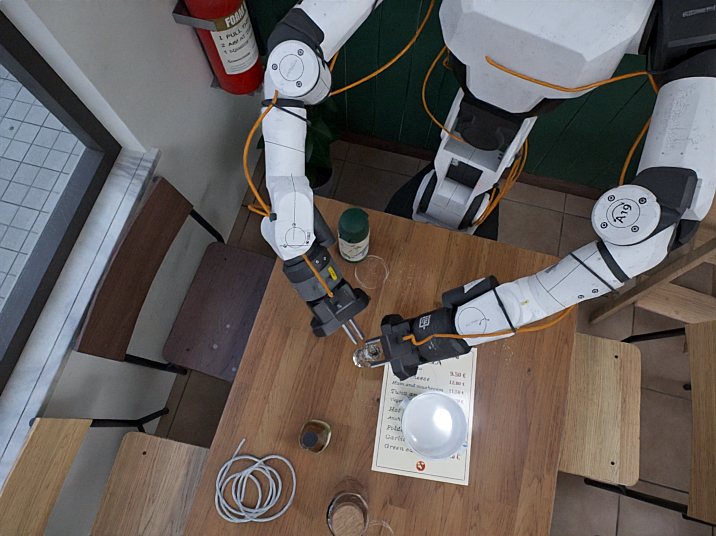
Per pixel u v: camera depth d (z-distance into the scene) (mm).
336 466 984
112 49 990
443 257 1134
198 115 1432
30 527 1000
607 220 585
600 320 1788
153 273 1220
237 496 960
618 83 1390
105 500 1224
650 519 1620
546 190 2027
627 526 1613
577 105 1520
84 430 1093
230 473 978
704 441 1073
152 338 1502
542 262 1131
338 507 737
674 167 558
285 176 732
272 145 725
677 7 563
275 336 1071
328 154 1632
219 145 1635
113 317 1105
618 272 603
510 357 1058
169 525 1206
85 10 891
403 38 1447
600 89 1430
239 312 1387
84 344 1024
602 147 1680
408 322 818
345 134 2043
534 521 952
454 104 991
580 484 1655
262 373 1044
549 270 664
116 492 1231
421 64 1531
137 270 1159
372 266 1126
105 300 1072
